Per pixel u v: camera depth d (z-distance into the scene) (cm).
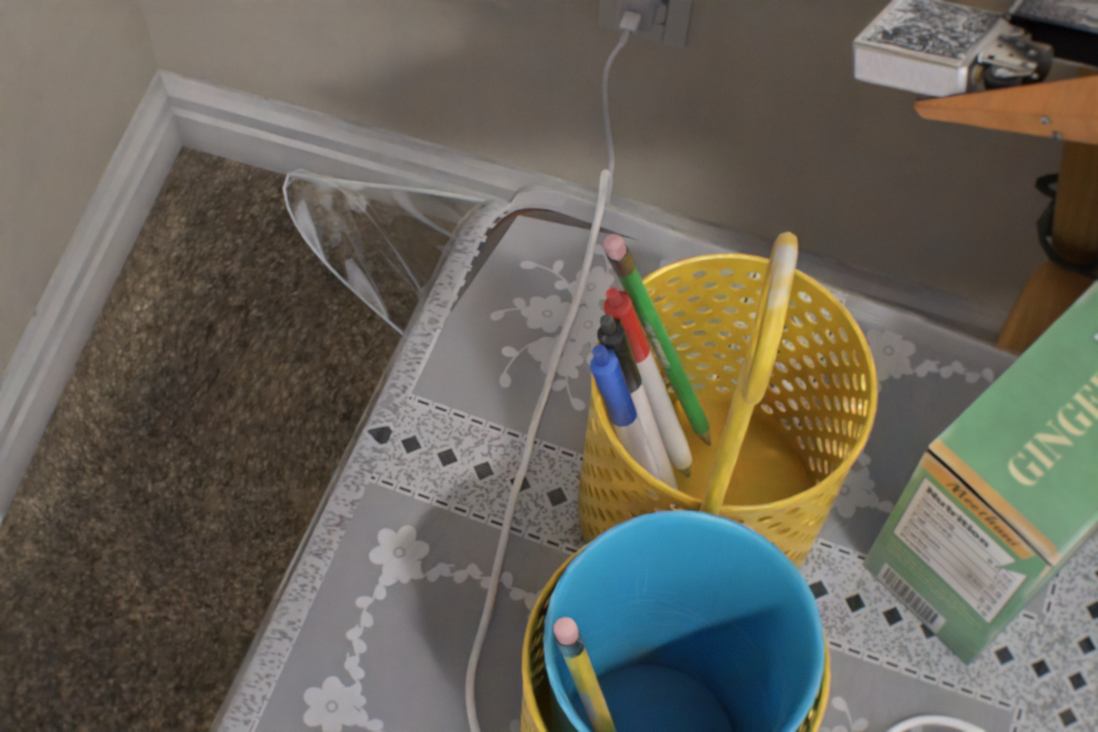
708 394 72.8
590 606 59.6
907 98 129.3
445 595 70.0
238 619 149.1
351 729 67.6
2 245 140.2
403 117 155.5
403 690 68.3
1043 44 49.4
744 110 137.7
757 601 58.4
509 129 151.5
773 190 146.1
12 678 146.9
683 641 65.0
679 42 132.1
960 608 65.5
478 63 144.4
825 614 69.4
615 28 133.3
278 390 158.6
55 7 136.2
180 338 161.0
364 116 157.4
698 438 72.5
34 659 147.6
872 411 59.8
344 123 158.8
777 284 43.2
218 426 157.1
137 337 161.1
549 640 54.1
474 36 141.2
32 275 147.9
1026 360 61.1
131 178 161.0
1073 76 120.4
